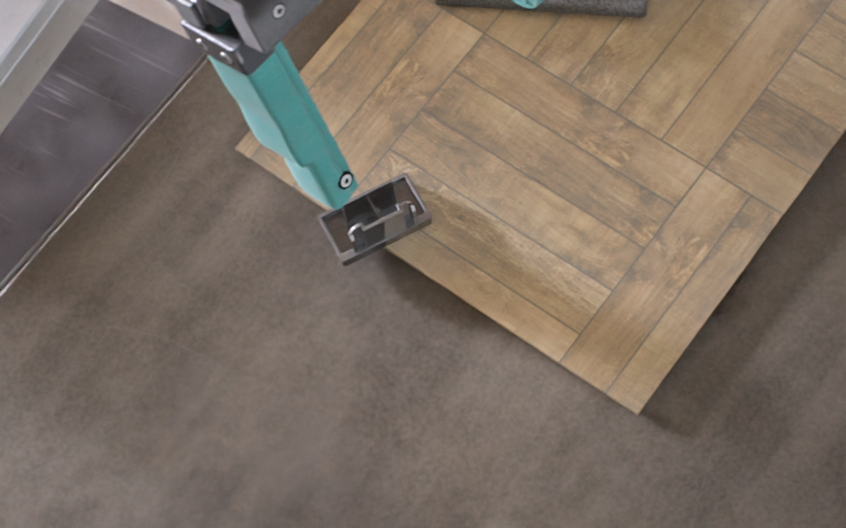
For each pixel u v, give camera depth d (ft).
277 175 3.073
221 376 2.954
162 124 3.145
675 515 2.814
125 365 2.972
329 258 3.024
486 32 3.157
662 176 3.026
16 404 2.957
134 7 6.194
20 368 2.982
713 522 2.806
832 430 2.851
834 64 3.088
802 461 2.835
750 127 3.051
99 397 2.953
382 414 2.910
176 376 2.959
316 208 3.062
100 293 3.026
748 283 2.958
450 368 2.933
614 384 2.888
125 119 5.647
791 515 2.802
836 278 2.951
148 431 2.924
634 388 2.883
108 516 2.873
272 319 2.987
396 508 2.847
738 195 3.003
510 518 2.829
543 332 2.930
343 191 1.814
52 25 3.378
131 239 3.061
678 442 2.860
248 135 3.107
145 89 5.685
